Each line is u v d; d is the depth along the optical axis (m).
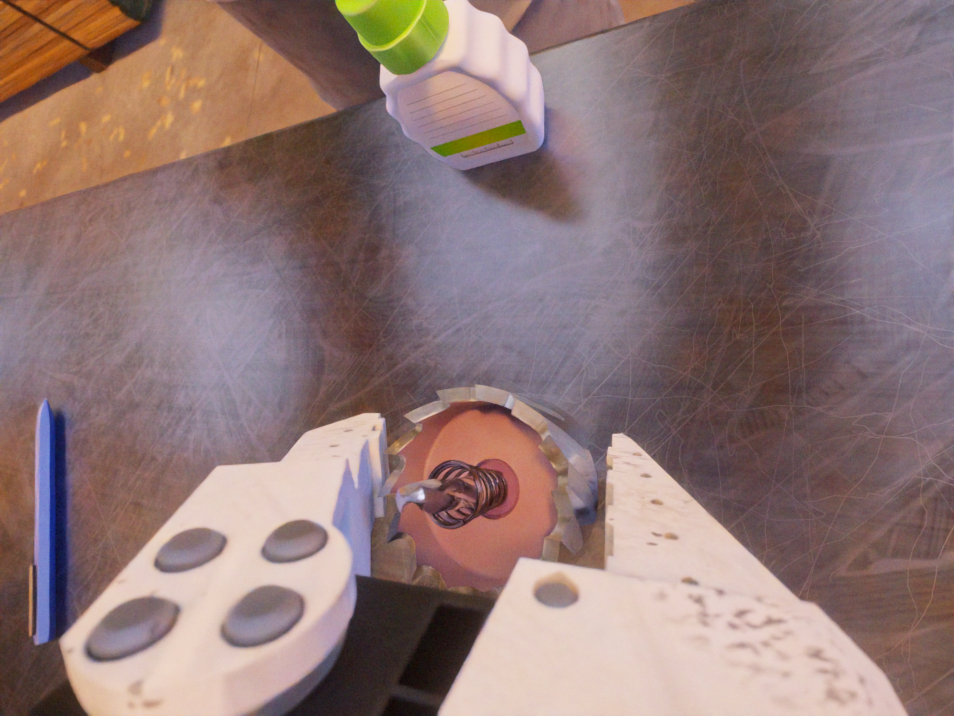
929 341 0.121
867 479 0.122
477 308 0.184
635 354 0.154
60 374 0.331
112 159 2.278
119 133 2.288
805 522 0.127
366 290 0.212
